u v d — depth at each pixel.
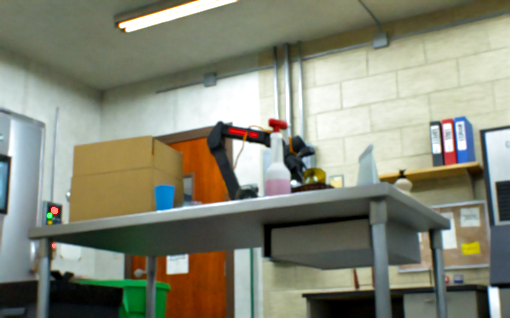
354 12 4.651
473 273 4.166
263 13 4.641
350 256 2.393
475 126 4.352
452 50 4.533
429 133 4.487
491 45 4.414
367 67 4.806
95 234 2.513
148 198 2.524
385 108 4.675
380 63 4.765
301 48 5.102
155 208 2.535
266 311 4.778
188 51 5.219
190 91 5.521
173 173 2.703
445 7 4.605
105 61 5.374
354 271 4.399
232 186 2.752
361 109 4.760
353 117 4.776
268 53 5.235
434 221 2.376
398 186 2.517
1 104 4.989
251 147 5.127
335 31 4.930
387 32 4.790
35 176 5.043
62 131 5.503
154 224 2.329
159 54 5.263
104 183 2.608
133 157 2.589
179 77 5.608
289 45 5.147
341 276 4.568
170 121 5.554
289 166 2.653
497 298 3.321
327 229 2.269
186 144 5.430
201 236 2.605
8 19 4.658
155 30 4.862
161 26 4.802
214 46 5.140
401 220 2.341
